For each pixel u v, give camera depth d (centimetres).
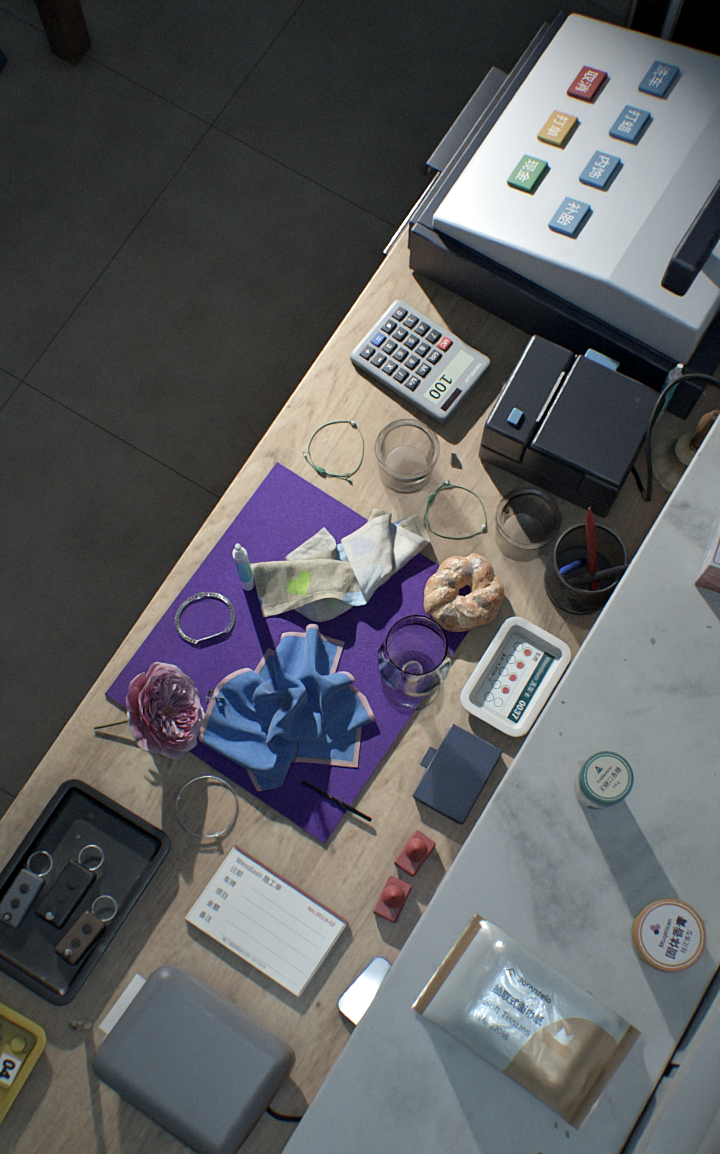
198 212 275.4
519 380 173.2
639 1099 139.5
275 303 270.6
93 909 165.8
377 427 183.0
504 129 179.8
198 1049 150.6
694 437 174.0
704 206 158.4
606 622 151.9
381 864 168.6
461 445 182.5
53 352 267.3
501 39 286.3
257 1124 161.0
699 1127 131.3
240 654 174.6
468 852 145.4
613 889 144.6
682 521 155.0
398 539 178.2
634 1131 138.9
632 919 143.9
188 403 265.0
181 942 166.0
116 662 174.5
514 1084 139.7
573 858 145.4
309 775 170.8
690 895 144.6
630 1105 139.3
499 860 145.2
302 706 171.5
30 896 165.5
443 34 286.4
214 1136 148.4
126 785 170.7
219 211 275.5
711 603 152.6
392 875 168.3
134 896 165.2
